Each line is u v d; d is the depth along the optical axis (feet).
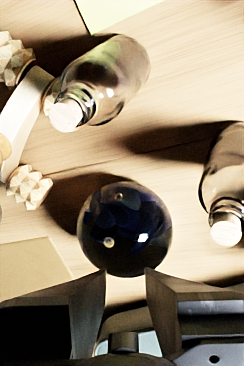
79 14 0.857
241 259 1.063
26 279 1.439
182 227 1.072
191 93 0.867
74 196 1.145
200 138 0.917
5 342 0.460
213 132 0.898
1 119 0.898
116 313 1.369
